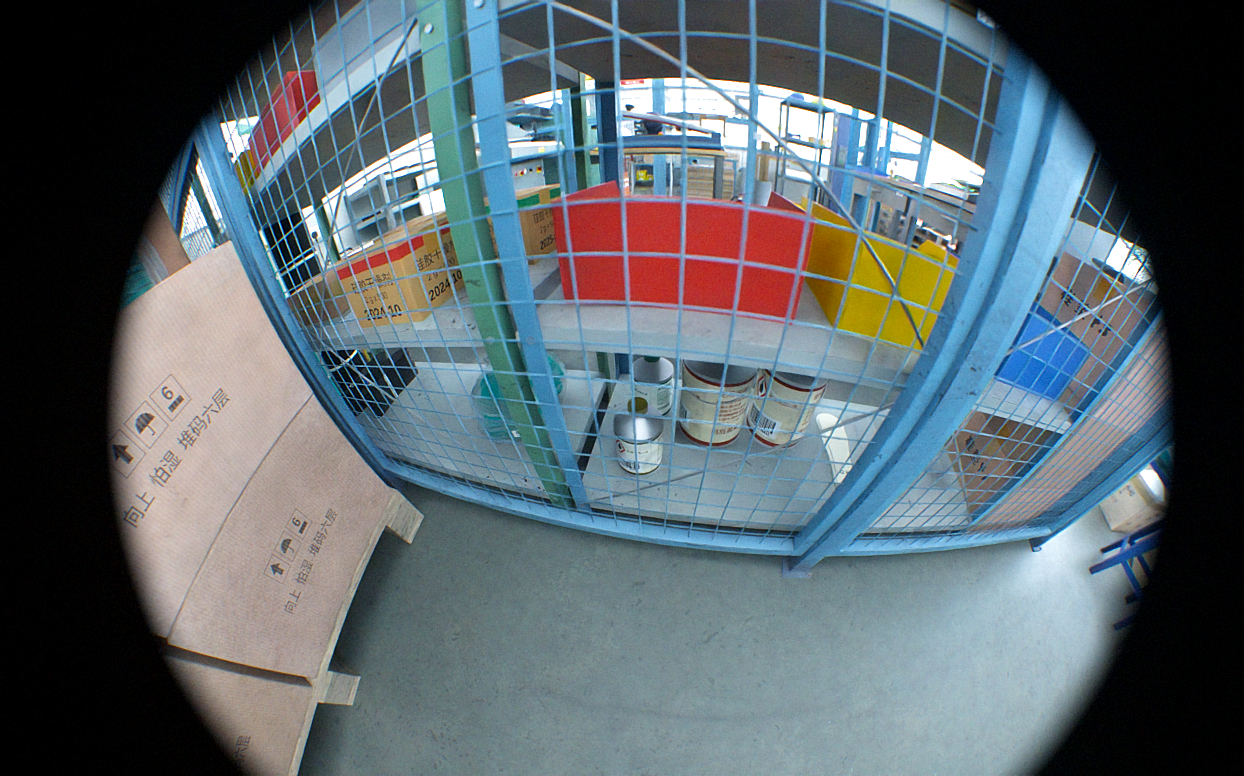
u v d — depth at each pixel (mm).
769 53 202
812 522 530
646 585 673
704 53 239
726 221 305
